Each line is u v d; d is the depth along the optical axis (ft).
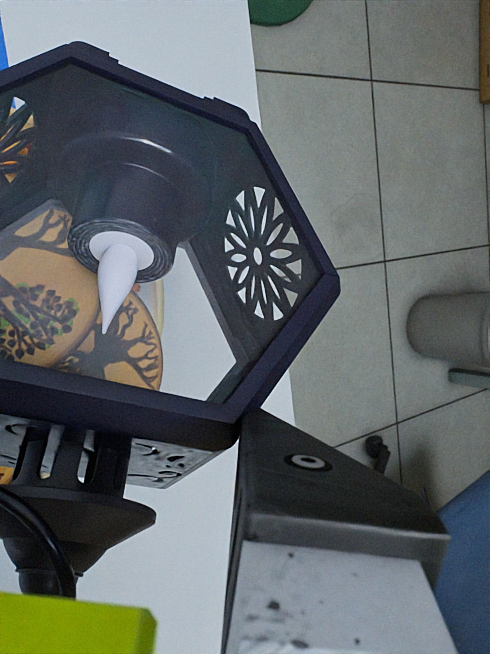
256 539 0.210
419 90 4.950
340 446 4.776
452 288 5.437
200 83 1.226
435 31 5.000
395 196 4.894
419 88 4.948
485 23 5.267
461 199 5.399
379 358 4.953
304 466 0.264
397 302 5.021
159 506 1.256
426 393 5.351
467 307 4.539
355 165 4.604
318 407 4.600
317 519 0.208
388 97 4.747
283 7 3.992
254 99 1.305
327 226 4.492
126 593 1.229
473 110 5.386
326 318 4.568
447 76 5.139
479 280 5.665
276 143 4.151
